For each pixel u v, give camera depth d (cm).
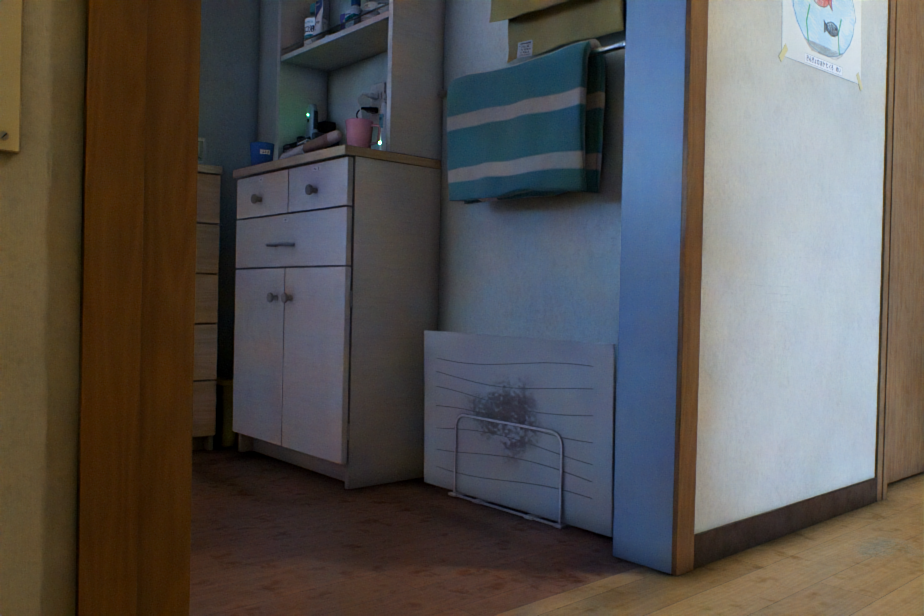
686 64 151.6
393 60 220.9
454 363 211.2
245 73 314.4
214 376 261.6
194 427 257.6
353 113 267.7
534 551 165.4
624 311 161.8
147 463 91.9
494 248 216.5
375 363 219.5
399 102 222.6
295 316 231.6
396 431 224.8
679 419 152.0
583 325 193.2
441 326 232.7
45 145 79.7
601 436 175.1
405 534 175.2
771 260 175.2
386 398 222.2
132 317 84.6
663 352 154.8
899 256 234.5
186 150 94.0
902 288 236.6
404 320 225.7
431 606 134.6
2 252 77.4
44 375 80.1
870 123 207.5
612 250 186.9
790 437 183.0
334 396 215.9
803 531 184.4
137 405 85.2
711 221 159.1
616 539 162.7
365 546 166.1
